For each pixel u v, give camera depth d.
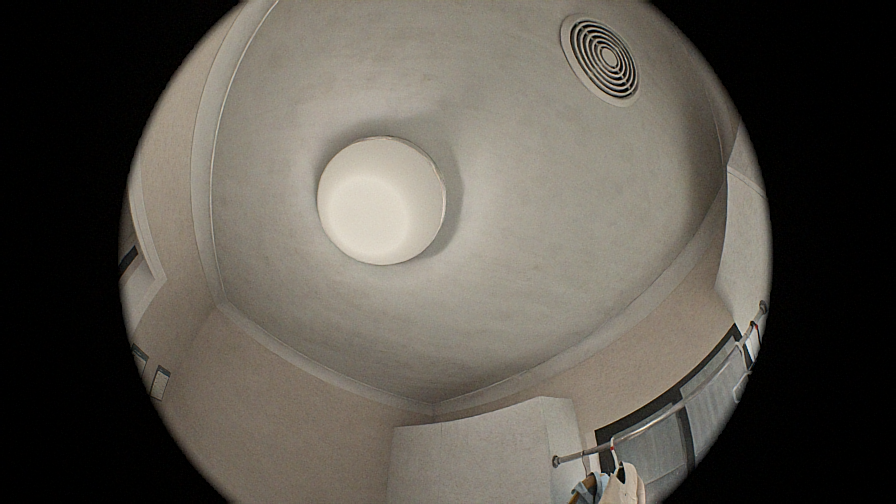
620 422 0.466
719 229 0.288
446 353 0.811
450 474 0.545
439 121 0.344
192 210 0.341
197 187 0.323
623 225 0.443
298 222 0.476
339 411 0.948
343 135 0.354
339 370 1.053
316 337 0.827
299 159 0.376
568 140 0.342
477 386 1.057
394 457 0.853
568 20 0.155
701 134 0.182
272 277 0.610
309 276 0.591
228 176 0.368
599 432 0.518
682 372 0.290
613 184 0.382
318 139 0.353
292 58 0.215
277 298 0.682
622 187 0.382
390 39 0.232
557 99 0.293
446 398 1.218
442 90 0.306
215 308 0.712
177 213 0.254
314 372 1.020
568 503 0.148
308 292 0.637
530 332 0.718
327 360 0.981
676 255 0.484
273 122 0.308
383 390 1.193
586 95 0.272
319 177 0.407
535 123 0.332
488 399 1.064
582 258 0.515
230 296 0.746
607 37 0.148
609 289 0.588
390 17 0.194
